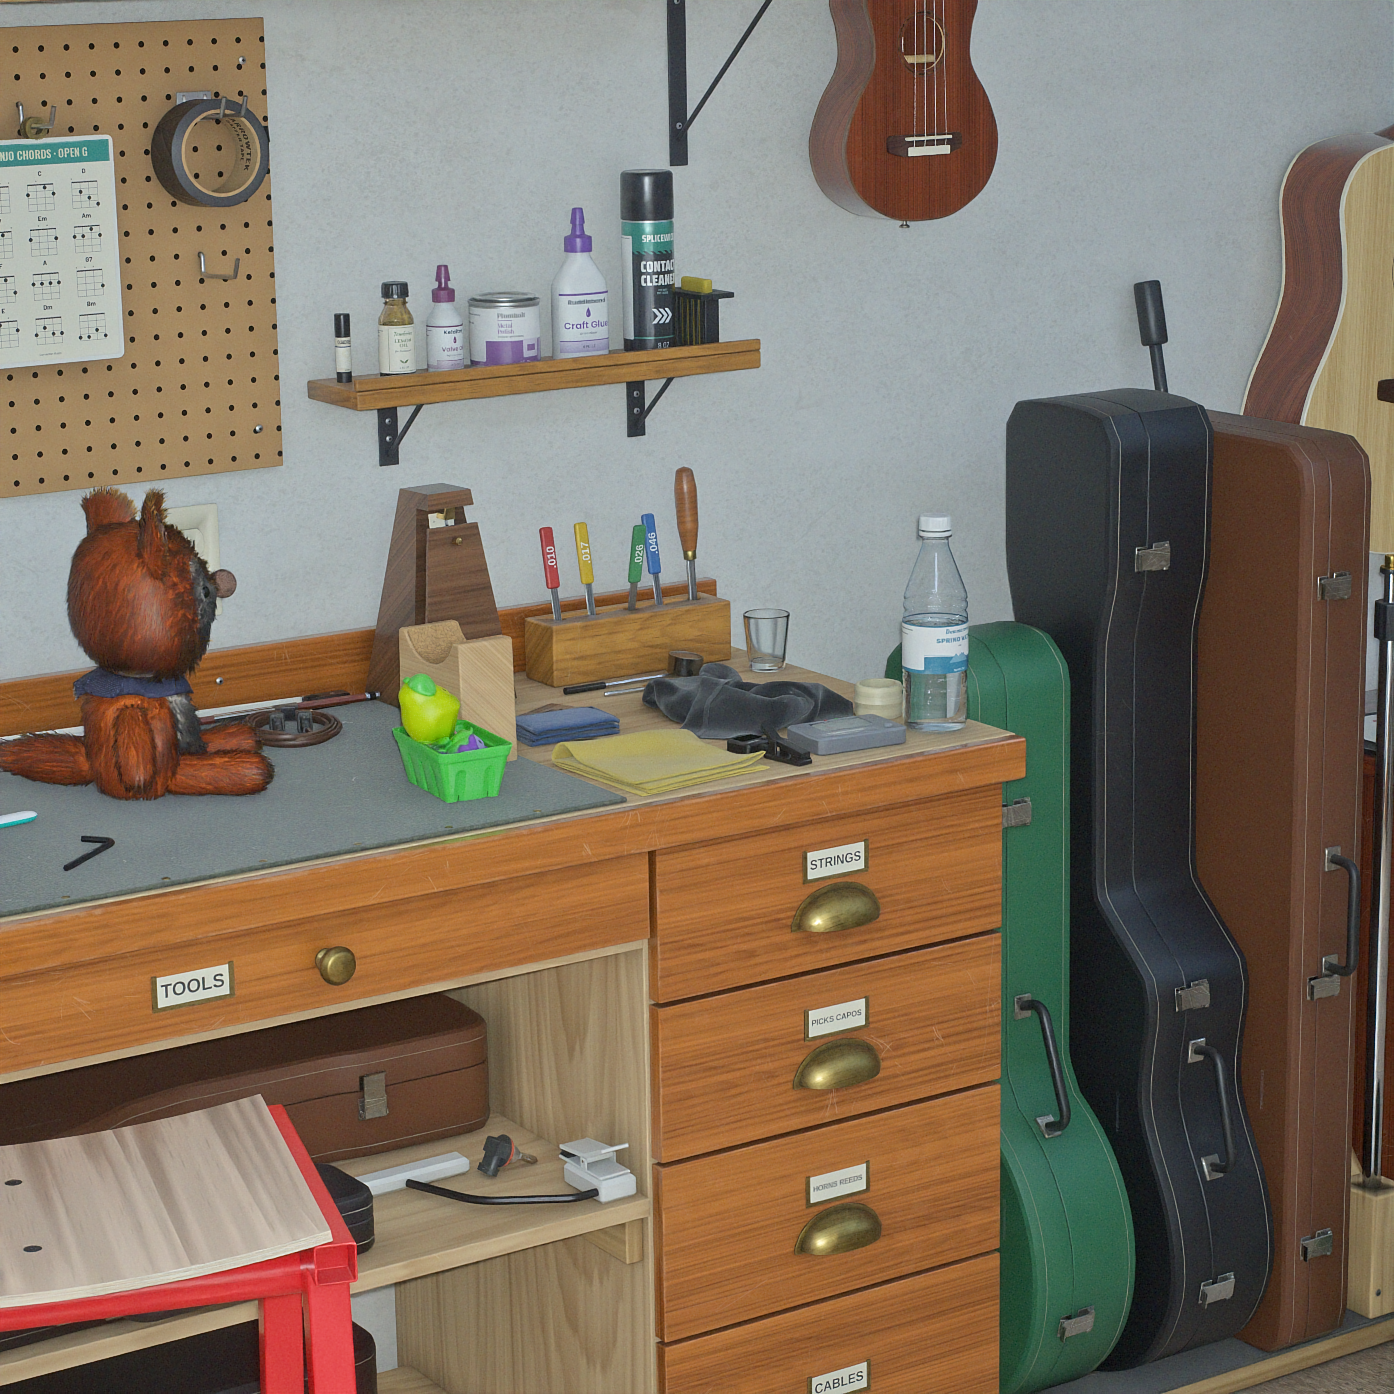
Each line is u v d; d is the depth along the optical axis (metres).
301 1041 3.339
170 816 3.071
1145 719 3.728
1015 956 3.678
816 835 3.233
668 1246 3.226
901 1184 3.372
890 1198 3.367
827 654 3.878
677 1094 3.199
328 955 2.932
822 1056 3.276
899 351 3.856
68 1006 2.835
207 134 3.319
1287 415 4.084
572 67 3.555
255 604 3.467
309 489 3.477
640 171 3.551
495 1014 3.430
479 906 3.040
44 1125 3.123
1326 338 4.067
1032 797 3.652
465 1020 3.393
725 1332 3.284
